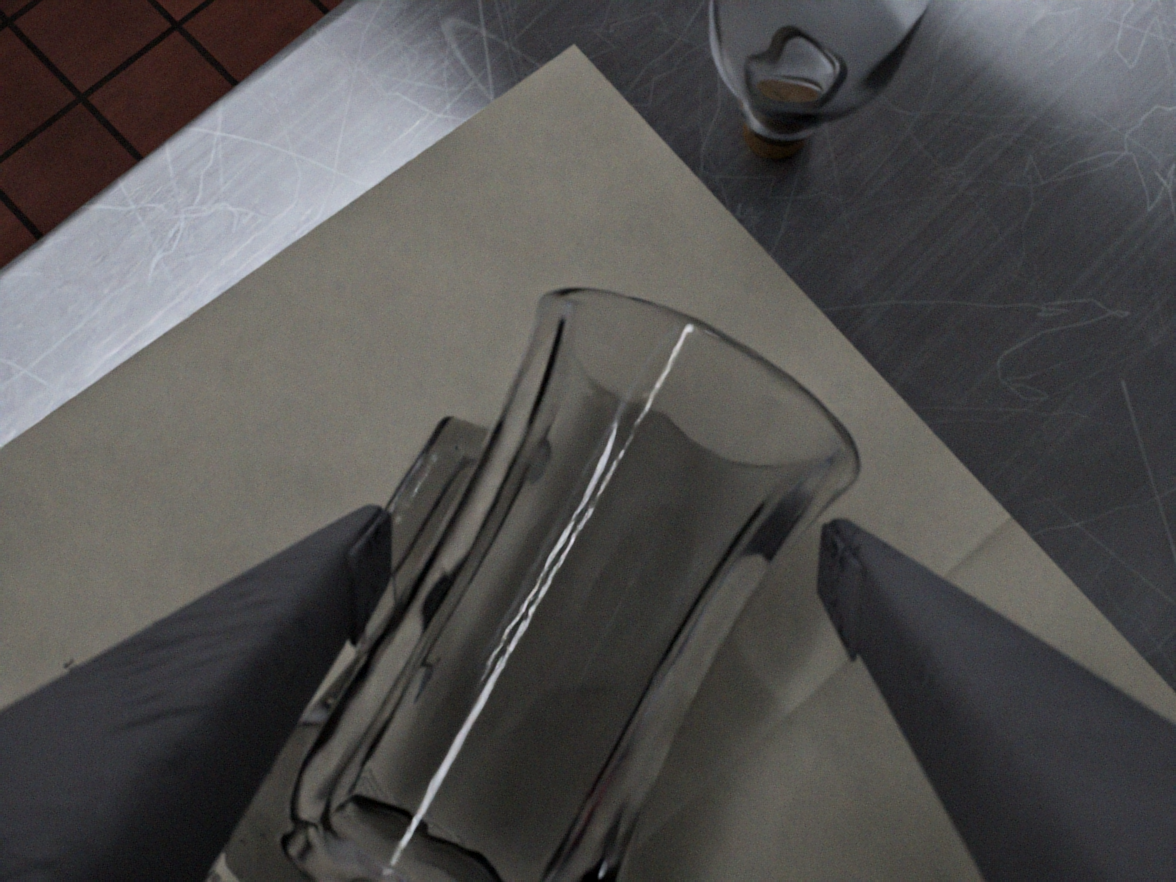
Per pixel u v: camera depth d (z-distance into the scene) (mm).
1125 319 224
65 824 76
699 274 225
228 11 1275
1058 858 83
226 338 220
